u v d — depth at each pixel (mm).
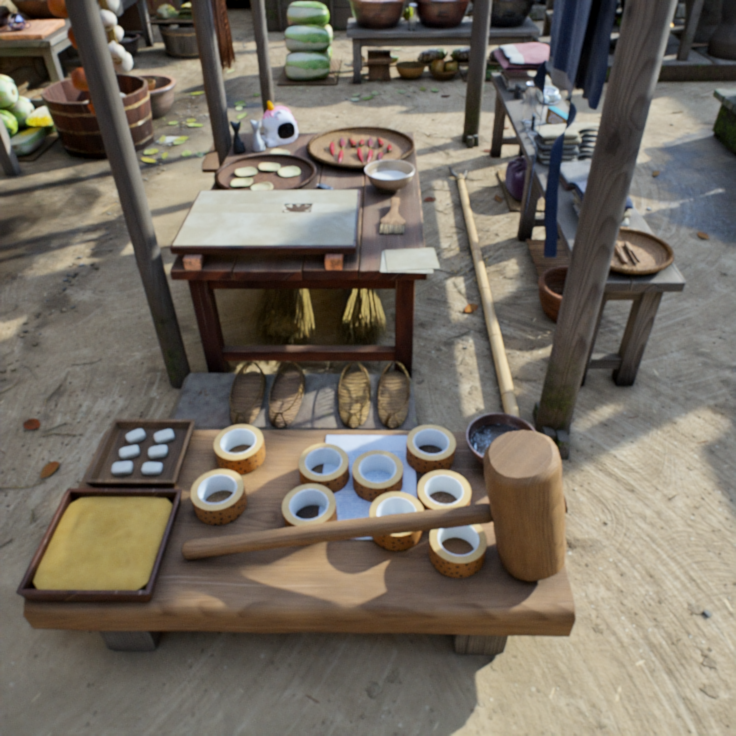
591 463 1734
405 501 1333
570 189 2133
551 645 1346
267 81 3404
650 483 1678
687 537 1548
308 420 1739
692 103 4038
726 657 1322
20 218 2923
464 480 1370
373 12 4187
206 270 1732
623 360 1911
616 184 1322
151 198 3070
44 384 2021
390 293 2398
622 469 1716
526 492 1053
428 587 1236
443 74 4426
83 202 3045
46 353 2144
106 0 1611
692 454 1755
